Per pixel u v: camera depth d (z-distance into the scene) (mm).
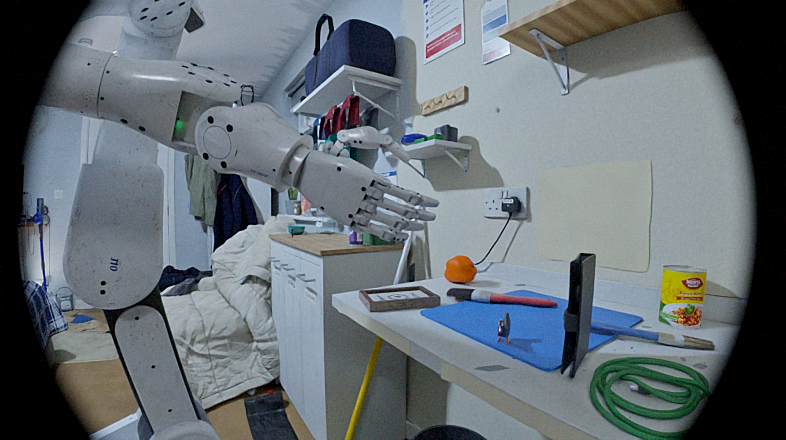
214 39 2301
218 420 1379
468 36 1008
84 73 282
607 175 675
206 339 1596
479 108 983
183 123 363
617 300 648
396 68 1357
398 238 413
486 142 964
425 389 1228
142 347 525
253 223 2712
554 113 778
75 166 2702
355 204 378
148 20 407
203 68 375
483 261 964
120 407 1364
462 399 1060
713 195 505
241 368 1640
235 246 2197
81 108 300
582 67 709
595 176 698
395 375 1269
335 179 367
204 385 1496
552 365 385
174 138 372
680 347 409
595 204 700
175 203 3232
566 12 593
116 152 474
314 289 1160
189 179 2583
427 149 1005
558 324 528
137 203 495
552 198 790
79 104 295
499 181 928
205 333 1602
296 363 1382
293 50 2559
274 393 1533
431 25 1152
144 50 500
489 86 947
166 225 3195
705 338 424
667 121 568
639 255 621
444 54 1106
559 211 775
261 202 2851
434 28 1139
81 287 438
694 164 532
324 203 383
